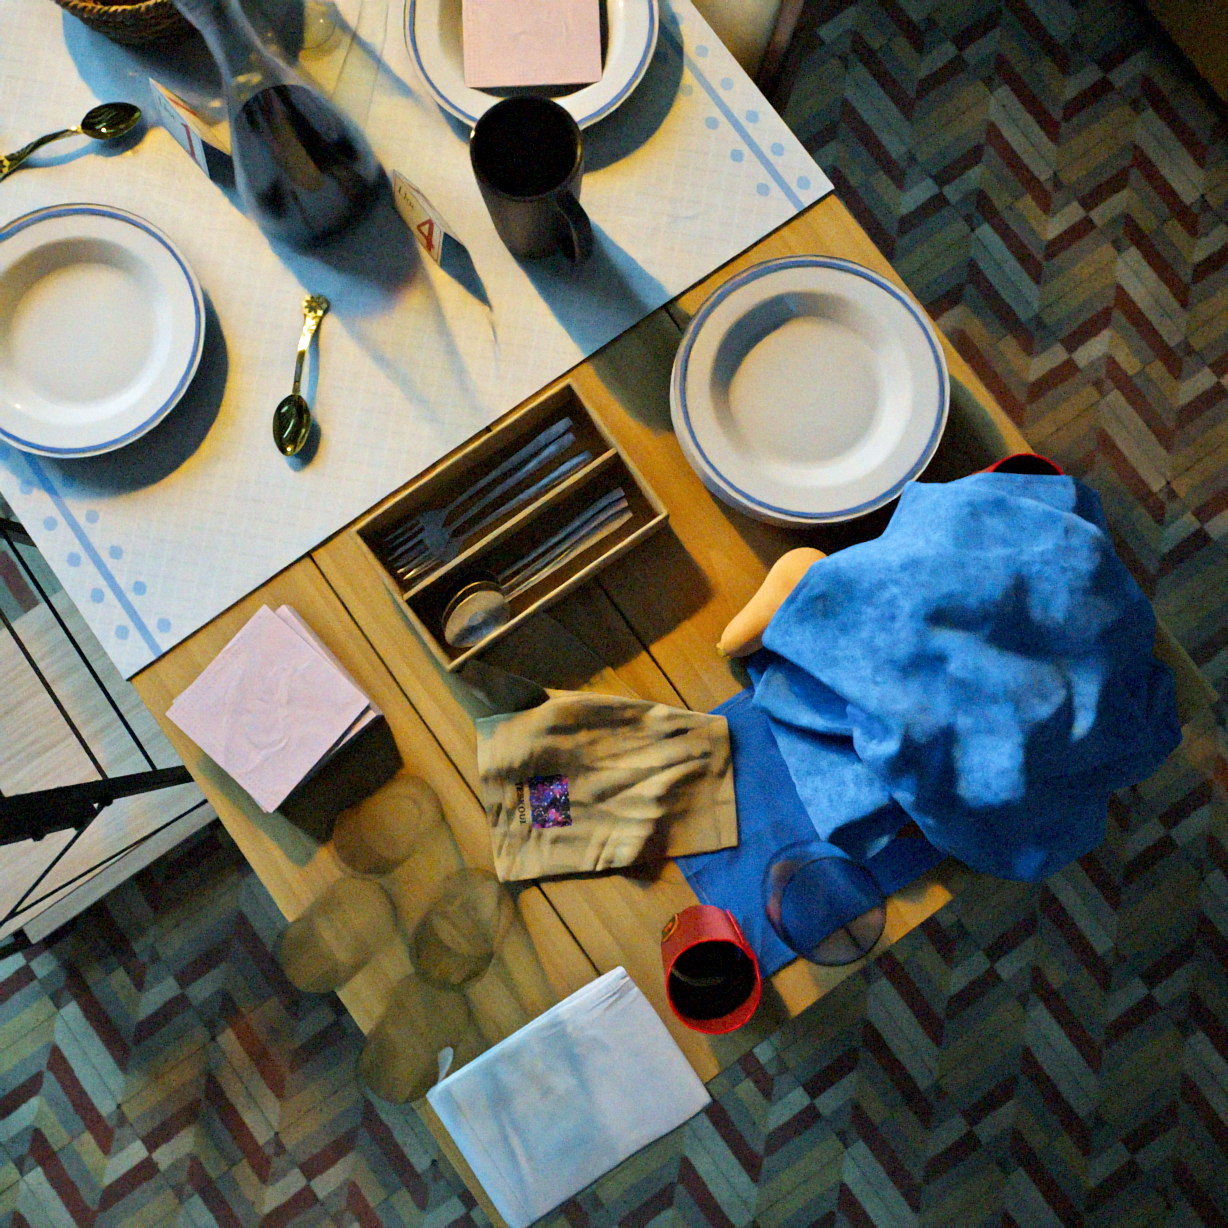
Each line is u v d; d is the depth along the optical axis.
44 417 0.734
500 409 0.753
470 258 0.764
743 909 0.719
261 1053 1.435
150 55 0.779
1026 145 1.564
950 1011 1.442
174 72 0.777
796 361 0.724
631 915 0.721
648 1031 0.687
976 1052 1.436
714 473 0.701
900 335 0.712
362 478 0.748
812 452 0.718
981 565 0.626
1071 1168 1.422
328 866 0.723
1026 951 1.450
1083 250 1.548
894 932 0.719
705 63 0.779
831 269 0.716
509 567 0.728
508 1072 0.688
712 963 0.714
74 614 1.214
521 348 0.757
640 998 0.692
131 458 0.749
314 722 0.706
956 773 0.661
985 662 0.629
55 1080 1.430
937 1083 1.432
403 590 0.737
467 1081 0.688
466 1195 1.417
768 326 0.725
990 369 1.530
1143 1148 1.424
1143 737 0.666
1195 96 1.572
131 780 0.886
